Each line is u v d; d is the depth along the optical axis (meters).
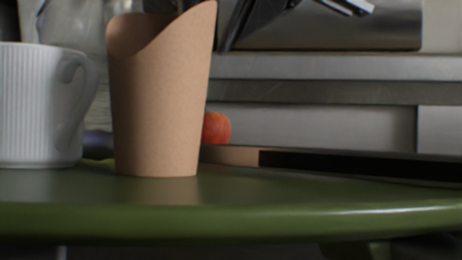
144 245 0.213
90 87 0.360
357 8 0.379
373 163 0.332
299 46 1.003
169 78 0.328
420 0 0.967
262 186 0.294
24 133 0.362
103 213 0.201
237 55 0.929
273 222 0.214
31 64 0.363
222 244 0.218
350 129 0.934
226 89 0.943
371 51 1.015
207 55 0.351
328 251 0.328
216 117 0.738
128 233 0.203
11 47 0.359
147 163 0.332
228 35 0.361
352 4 0.378
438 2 1.511
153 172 0.332
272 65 0.917
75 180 0.296
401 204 0.239
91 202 0.209
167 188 0.269
